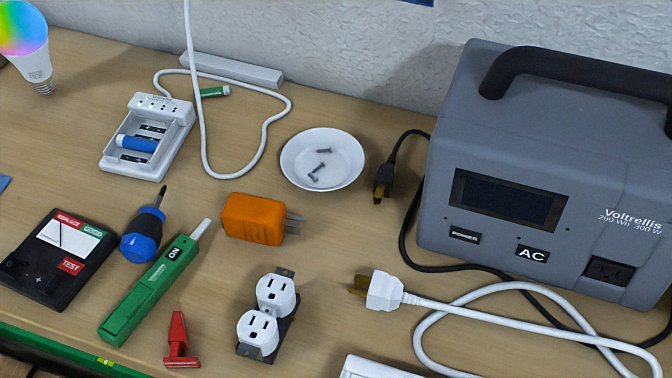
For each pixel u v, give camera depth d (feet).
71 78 2.642
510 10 2.042
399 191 2.258
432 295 2.004
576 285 1.942
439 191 1.835
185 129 2.408
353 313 1.970
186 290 2.028
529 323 1.903
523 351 1.887
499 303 1.984
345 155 2.340
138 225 2.056
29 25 2.282
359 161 2.283
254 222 2.034
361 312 1.972
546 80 1.826
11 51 2.301
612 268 1.825
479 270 2.057
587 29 2.000
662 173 1.610
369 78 2.464
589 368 1.852
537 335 1.917
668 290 2.003
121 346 1.915
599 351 1.884
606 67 1.611
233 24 2.497
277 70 2.586
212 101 2.548
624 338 1.907
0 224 2.195
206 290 2.027
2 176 2.310
